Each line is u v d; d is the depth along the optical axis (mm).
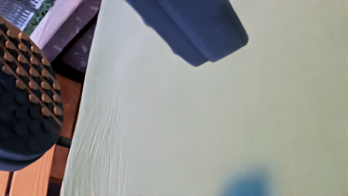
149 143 246
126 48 346
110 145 289
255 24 213
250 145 175
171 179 211
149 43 311
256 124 178
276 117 170
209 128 205
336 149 137
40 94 79
